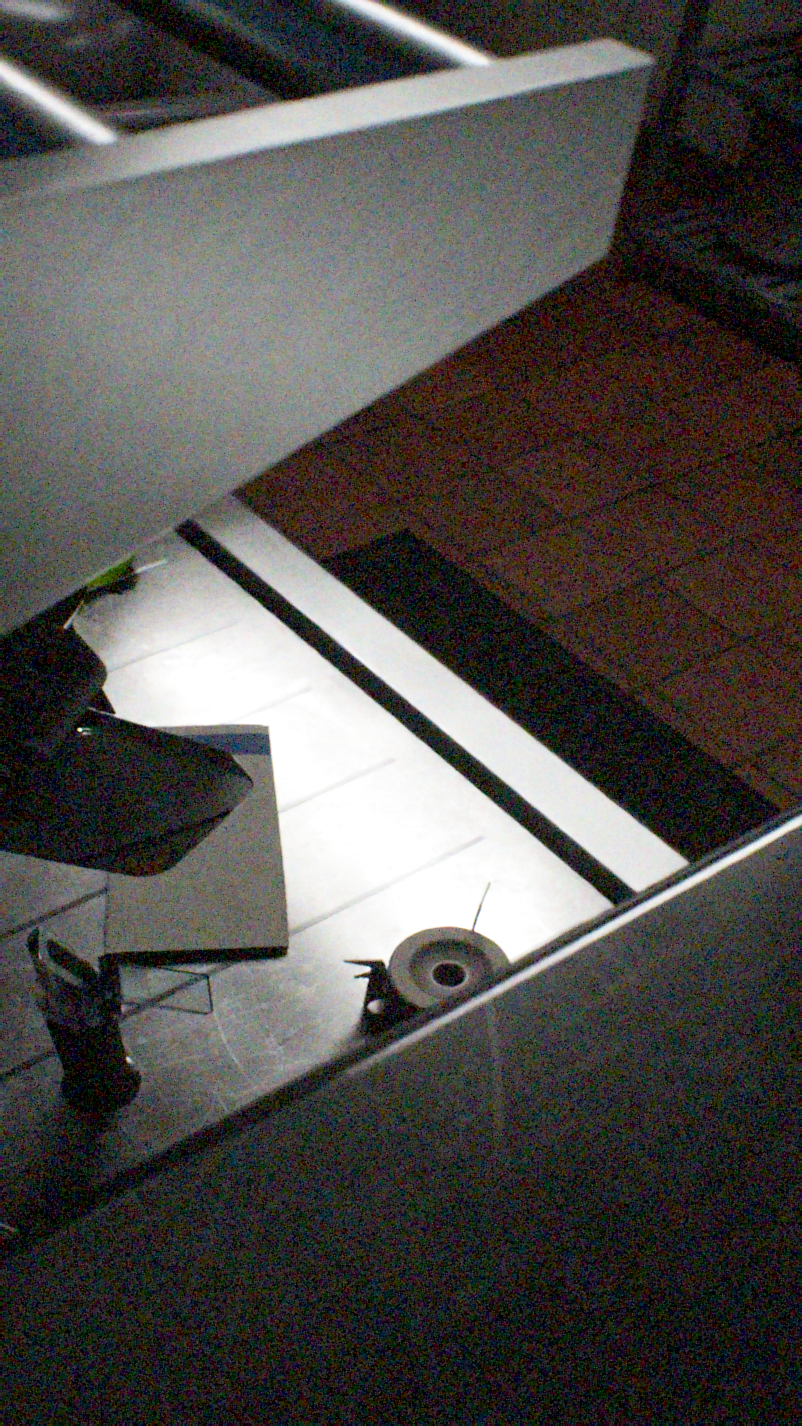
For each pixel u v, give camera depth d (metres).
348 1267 0.224
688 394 2.714
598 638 2.205
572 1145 0.241
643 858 0.855
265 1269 0.223
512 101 0.202
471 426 2.585
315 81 0.234
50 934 0.600
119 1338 0.214
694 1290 0.225
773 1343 0.220
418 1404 0.210
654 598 2.282
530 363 2.749
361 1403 0.210
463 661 2.139
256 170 0.186
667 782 1.995
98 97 2.344
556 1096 0.248
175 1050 0.760
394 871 0.855
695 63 2.530
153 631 0.988
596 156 0.222
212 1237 0.226
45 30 2.250
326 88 0.233
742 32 2.994
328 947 0.814
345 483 2.438
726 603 2.286
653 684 2.144
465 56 0.220
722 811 1.964
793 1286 0.227
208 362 0.208
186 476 0.225
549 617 2.230
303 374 0.222
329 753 0.919
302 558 1.029
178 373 0.207
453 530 2.369
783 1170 0.241
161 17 0.260
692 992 0.265
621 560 2.343
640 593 2.289
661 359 2.792
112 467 0.214
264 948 0.803
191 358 0.206
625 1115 0.246
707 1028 0.259
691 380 2.745
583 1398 0.213
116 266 0.185
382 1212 0.231
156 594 1.015
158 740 0.574
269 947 0.803
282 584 1.007
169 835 0.606
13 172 0.174
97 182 0.174
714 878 0.284
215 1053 0.761
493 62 0.209
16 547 0.216
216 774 0.591
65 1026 0.645
